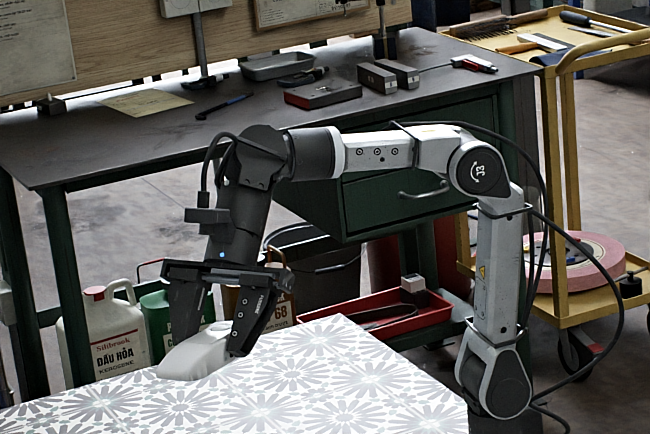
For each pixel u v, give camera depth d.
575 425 3.893
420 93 3.615
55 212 3.350
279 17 4.005
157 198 5.842
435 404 2.220
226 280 1.758
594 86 6.632
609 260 4.269
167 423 2.250
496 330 1.938
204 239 5.384
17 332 3.950
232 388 2.334
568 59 3.768
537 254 4.341
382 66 3.738
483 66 3.724
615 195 5.381
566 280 4.007
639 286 4.153
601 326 4.413
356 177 3.633
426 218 3.743
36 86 3.809
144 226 5.569
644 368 4.146
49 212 3.352
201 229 1.713
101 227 5.605
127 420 2.272
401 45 4.050
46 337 4.735
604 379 4.109
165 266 1.786
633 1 7.346
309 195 3.776
